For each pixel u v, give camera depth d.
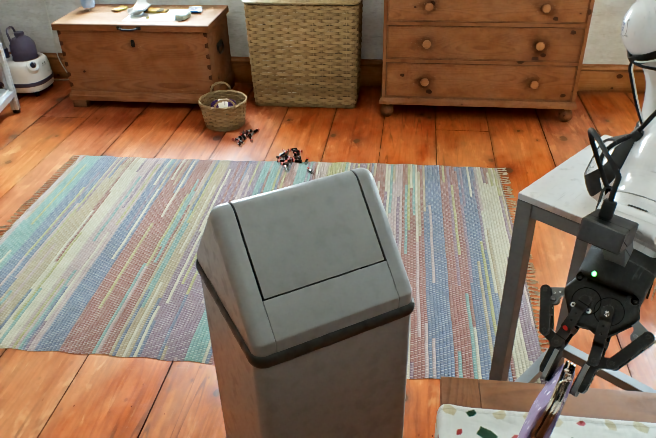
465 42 3.333
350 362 1.296
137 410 1.878
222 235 1.184
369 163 3.147
